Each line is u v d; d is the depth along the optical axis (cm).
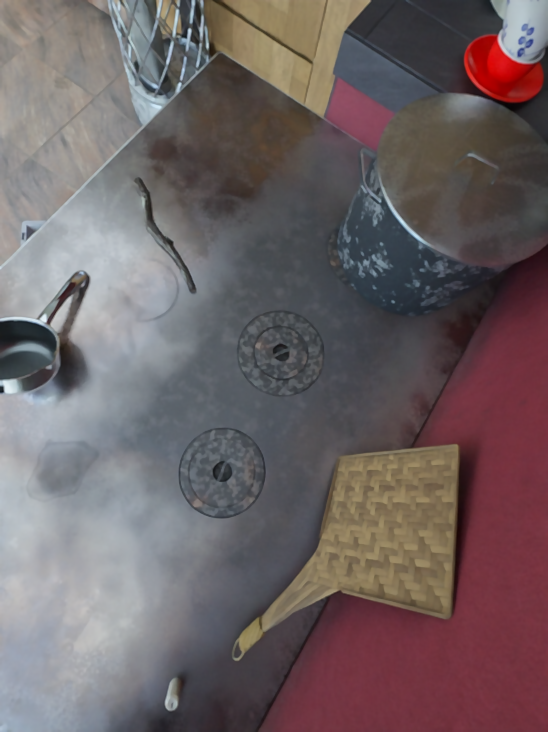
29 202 149.2
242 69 86.5
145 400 66.9
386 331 75.0
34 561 59.4
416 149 56.3
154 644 58.5
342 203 80.9
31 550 59.7
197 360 69.6
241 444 67.0
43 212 148.8
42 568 59.3
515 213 55.4
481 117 59.1
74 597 58.8
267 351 71.5
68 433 64.3
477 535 41.7
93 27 172.5
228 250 75.5
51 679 56.1
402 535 48.9
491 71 64.4
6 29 167.3
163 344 69.6
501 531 39.0
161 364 68.7
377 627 47.3
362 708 41.1
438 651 36.8
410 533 48.2
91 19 173.4
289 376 70.8
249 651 59.6
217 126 82.1
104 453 64.2
